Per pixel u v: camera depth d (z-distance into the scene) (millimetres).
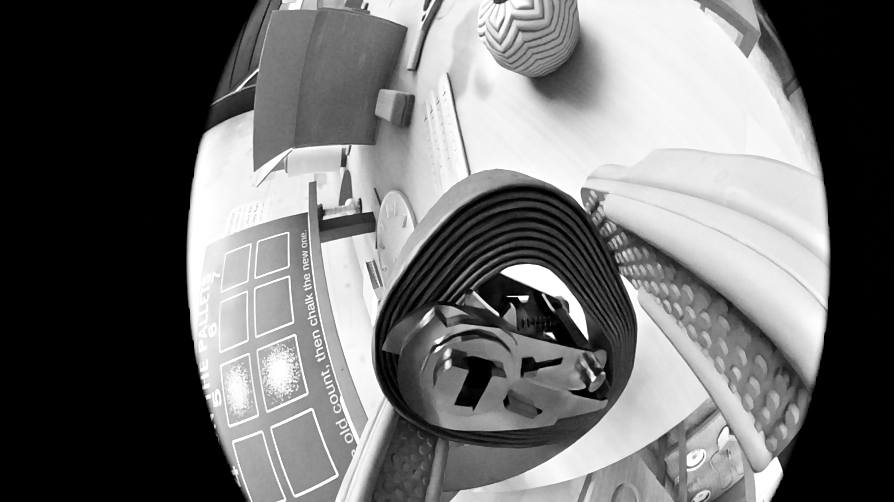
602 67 117
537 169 166
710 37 51
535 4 80
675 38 74
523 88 159
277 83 97
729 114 62
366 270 421
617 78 113
